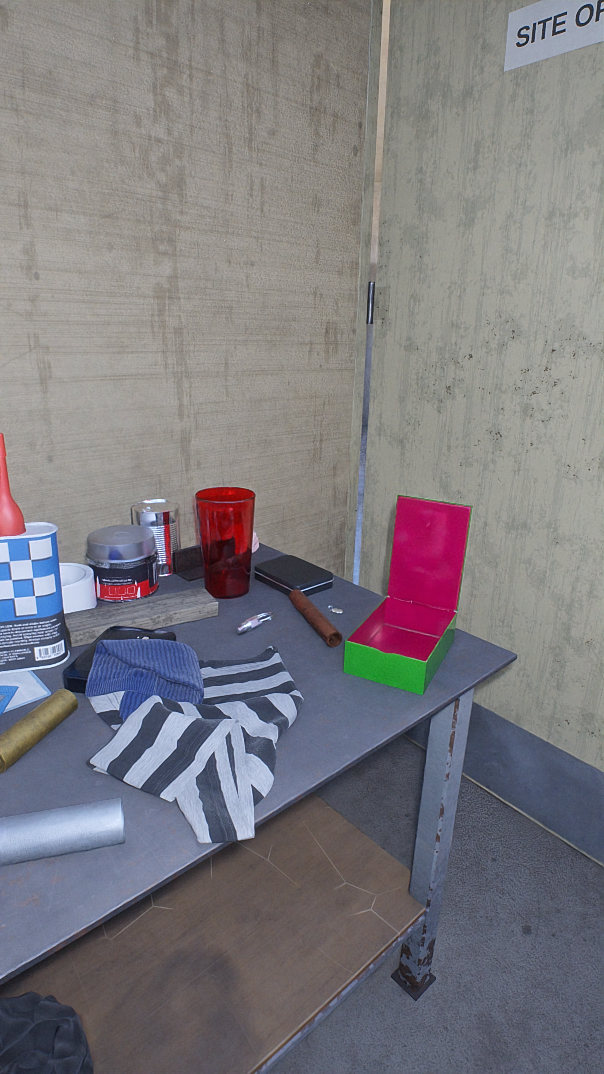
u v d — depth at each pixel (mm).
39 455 934
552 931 1031
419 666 649
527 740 1234
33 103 796
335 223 1207
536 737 1215
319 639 774
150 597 830
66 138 836
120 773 511
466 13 1020
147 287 979
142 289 974
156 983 744
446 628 719
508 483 1154
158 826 472
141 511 927
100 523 1035
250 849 955
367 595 908
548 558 1119
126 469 1042
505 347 1102
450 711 748
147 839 459
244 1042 681
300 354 1237
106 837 436
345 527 1478
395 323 1291
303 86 1071
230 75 973
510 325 1085
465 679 691
